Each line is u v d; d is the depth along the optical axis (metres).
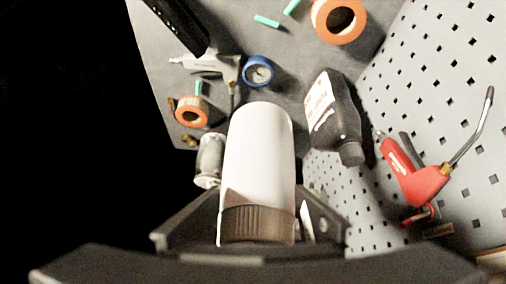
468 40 0.139
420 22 0.211
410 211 0.229
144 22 0.299
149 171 3.080
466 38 0.141
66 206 10.321
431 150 0.206
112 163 2.900
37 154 2.872
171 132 0.618
